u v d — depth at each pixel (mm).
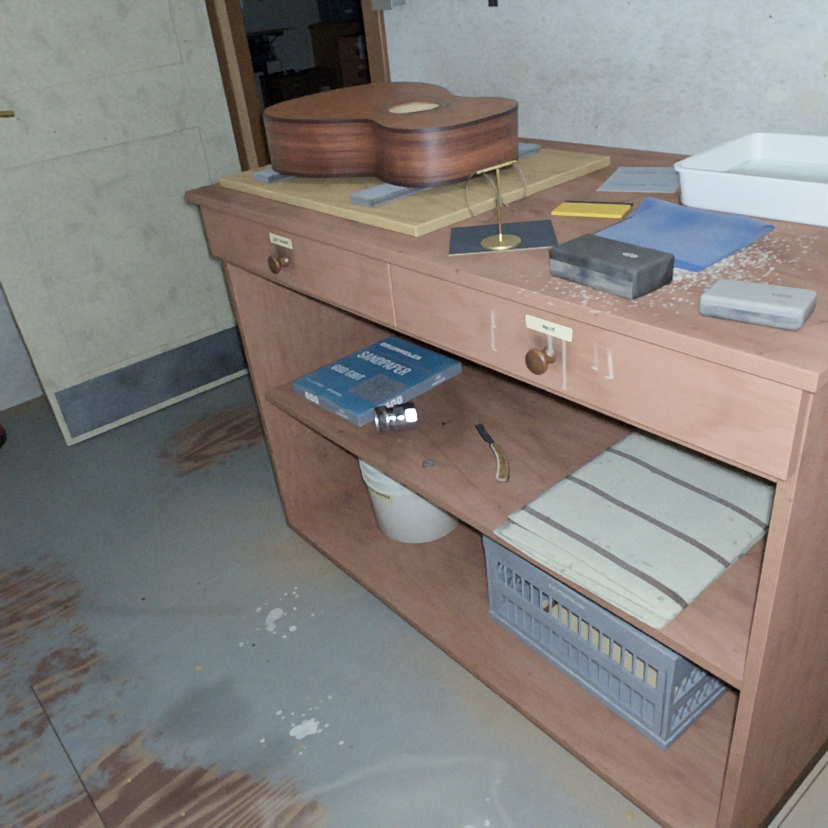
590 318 806
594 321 803
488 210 1135
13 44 2018
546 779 1327
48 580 1931
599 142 1427
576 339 855
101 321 2419
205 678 1602
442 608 1579
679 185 1140
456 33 1583
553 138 1504
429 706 1482
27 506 2227
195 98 2342
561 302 828
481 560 1690
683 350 732
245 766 1413
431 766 1372
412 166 1165
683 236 939
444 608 1578
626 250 837
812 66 1101
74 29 2091
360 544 1782
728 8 1156
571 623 1454
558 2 1372
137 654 1681
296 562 1887
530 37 1448
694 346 721
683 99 1268
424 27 1644
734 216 938
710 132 1256
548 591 1336
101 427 2531
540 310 879
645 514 1173
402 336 1872
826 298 759
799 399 678
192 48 2285
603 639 1413
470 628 1524
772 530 782
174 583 1869
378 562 1721
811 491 776
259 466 2276
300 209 1259
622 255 826
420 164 1159
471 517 1244
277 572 1863
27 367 2786
